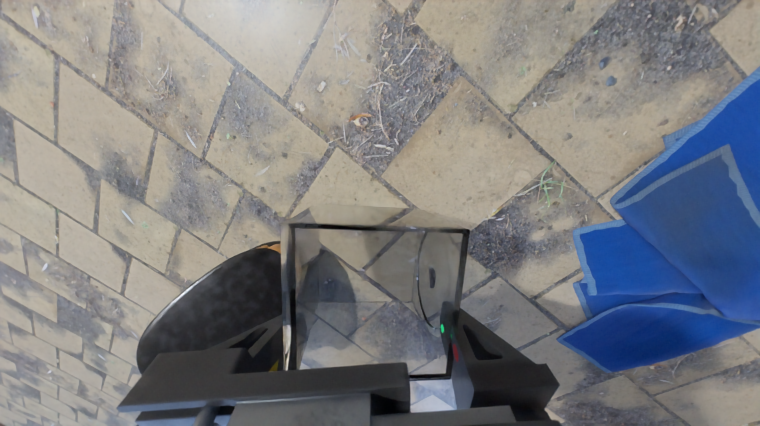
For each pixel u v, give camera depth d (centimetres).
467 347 10.3
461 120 15.9
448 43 14.3
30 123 21.8
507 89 14.8
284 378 7.2
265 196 21.0
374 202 19.5
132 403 6.9
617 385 23.7
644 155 15.1
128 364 39.5
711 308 18.0
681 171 14.8
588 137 15.1
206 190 21.8
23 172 24.6
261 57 16.3
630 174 15.6
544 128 15.3
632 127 14.5
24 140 22.8
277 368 10.3
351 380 7.1
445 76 15.0
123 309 32.6
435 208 18.9
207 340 17.1
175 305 16.8
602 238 17.4
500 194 17.6
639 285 17.1
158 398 7.0
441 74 15.0
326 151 18.4
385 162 18.0
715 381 21.6
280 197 20.8
